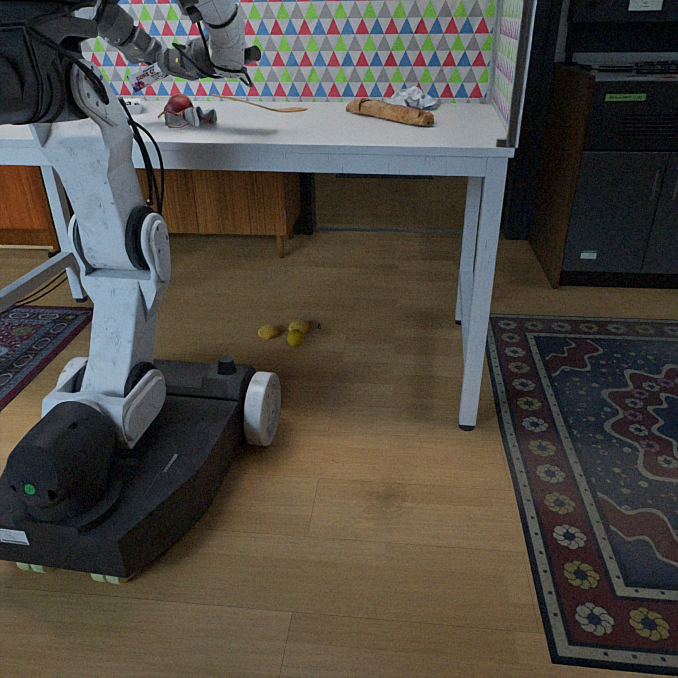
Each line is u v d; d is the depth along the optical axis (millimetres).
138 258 1294
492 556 1302
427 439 1660
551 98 2696
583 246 2439
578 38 2633
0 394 1873
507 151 1307
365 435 1678
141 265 1302
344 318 2321
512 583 1240
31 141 1463
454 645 1120
